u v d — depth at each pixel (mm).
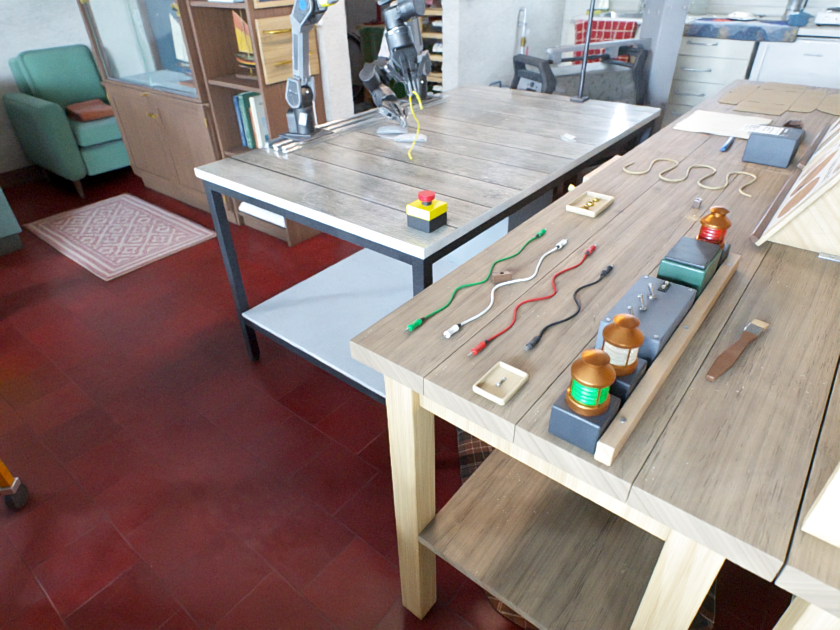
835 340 802
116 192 3646
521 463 1205
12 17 3481
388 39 1482
